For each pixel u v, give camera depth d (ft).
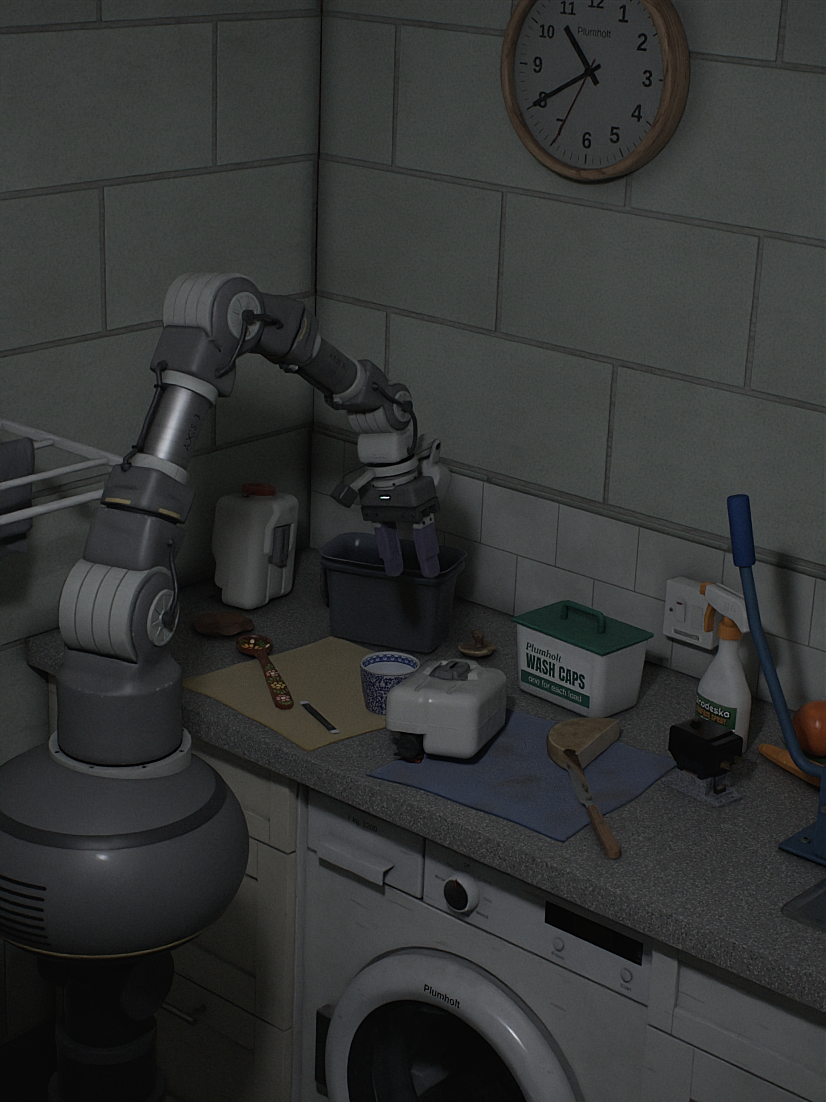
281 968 9.700
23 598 10.168
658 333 9.756
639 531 10.073
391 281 10.807
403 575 10.045
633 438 9.995
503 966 8.850
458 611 10.793
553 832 8.444
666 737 9.383
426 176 10.492
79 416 10.142
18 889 7.469
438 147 10.384
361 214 10.837
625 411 9.989
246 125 10.493
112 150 9.876
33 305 9.752
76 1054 8.069
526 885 8.629
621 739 9.344
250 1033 9.974
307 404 11.369
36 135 9.515
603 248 9.853
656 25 9.187
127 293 10.175
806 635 9.568
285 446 11.322
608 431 10.097
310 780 9.053
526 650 9.710
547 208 10.019
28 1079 11.066
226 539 10.603
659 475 9.943
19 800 7.621
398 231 10.693
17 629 10.190
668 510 9.957
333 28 10.666
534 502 10.476
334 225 10.985
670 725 9.511
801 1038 7.776
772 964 7.584
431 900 9.034
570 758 8.907
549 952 8.630
